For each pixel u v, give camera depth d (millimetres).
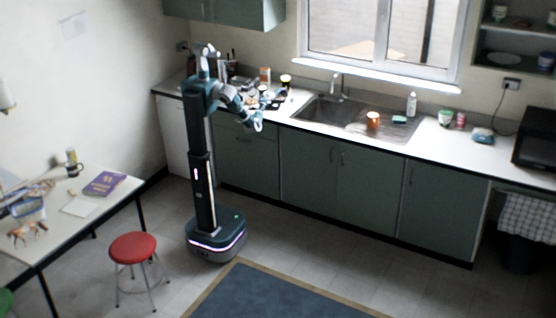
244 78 4447
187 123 3367
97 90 3929
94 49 3805
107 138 4144
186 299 3620
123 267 3654
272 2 3896
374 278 3743
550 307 3481
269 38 4316
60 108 3674
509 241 3671
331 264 3873
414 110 3847
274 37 4286
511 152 3432
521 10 3249
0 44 3167
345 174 3857
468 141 3564
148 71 4362
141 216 3683
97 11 3743
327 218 4252
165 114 4526
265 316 3471
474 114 3725
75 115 3806
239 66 4597
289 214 4386
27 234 3112
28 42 3328
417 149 3493
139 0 4072
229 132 4255
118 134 4241
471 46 3523
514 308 3481
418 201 3645
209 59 4734
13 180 3272
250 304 3562
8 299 3047
